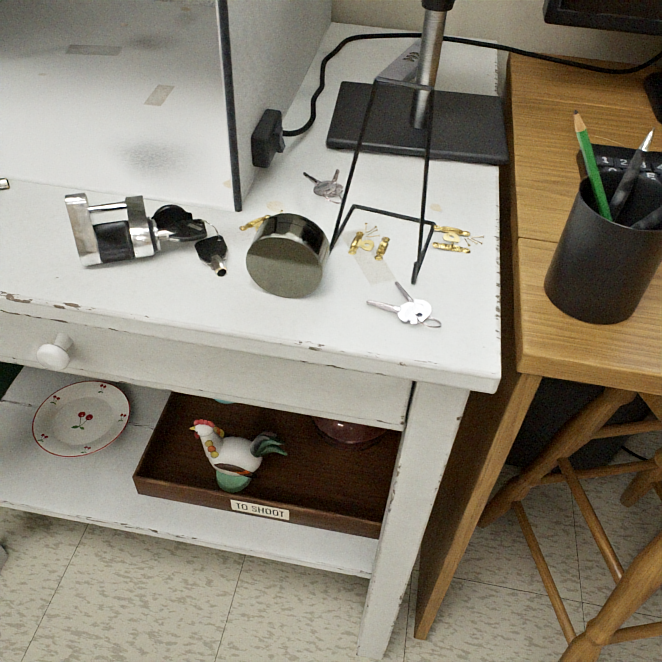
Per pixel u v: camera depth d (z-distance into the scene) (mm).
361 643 992
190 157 656
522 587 1129
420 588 1072
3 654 1015
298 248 481
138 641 1038
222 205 599
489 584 1130
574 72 886
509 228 747
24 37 847
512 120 782
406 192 639
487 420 687
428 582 976
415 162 680
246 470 957
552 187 676
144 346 558
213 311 507
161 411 1097
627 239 467
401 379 527
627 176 503
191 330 497
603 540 860
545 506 1244
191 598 1090
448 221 607
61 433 1047
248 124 586
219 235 562
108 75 779
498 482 1277
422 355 484
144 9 936
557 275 530
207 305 512
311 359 496
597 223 473
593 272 497
